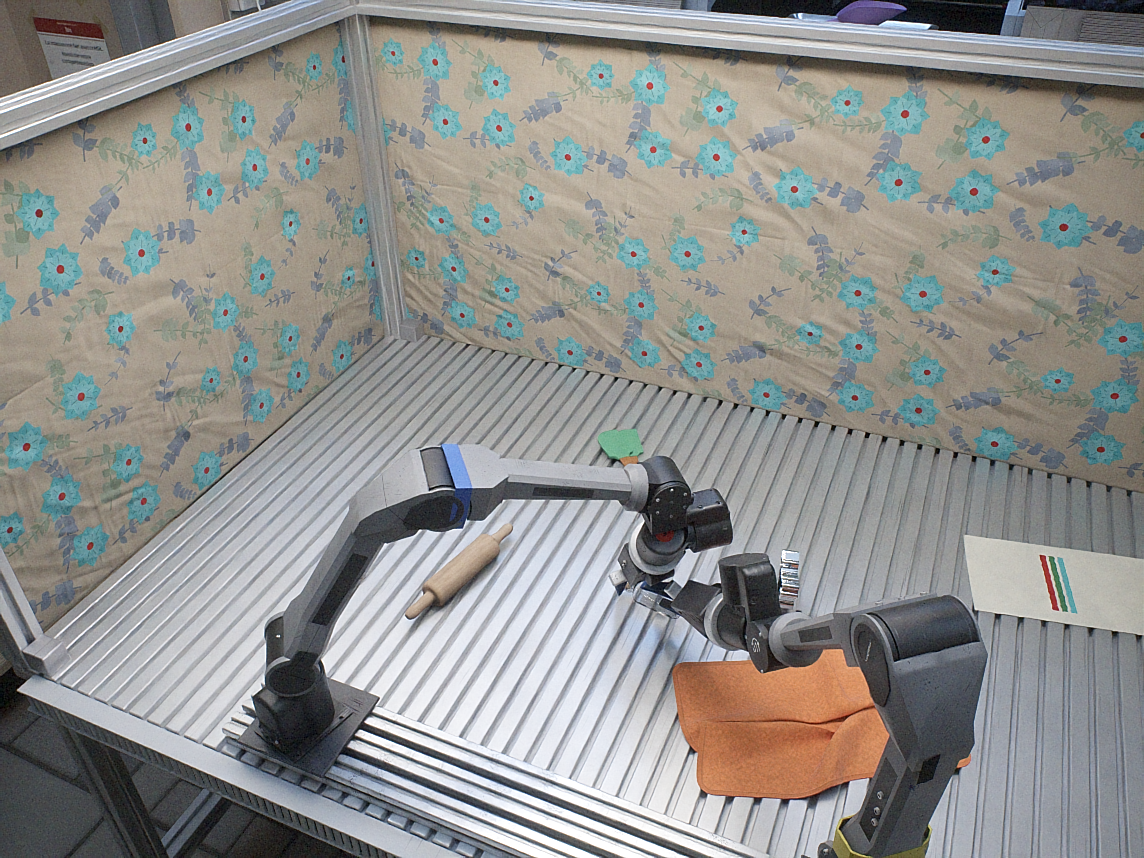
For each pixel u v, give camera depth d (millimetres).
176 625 1373
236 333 1604
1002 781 1151
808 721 1215
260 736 1171
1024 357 1540
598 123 1615
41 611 1357
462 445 1060
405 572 1455
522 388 1870
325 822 1121
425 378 1902
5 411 1229
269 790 1157
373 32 1693
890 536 1507
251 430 1700
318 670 1095
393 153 1819
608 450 1678
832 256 1577
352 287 1889
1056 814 1115
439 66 1678
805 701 1242
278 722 1112
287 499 1600
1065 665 1309
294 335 1752
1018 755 1180
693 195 1618
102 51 2105
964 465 1652
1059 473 1627
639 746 1211
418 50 1677
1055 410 1568
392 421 1796
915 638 728
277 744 1143
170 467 1532
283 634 1102
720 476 1655
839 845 863
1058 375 1534
